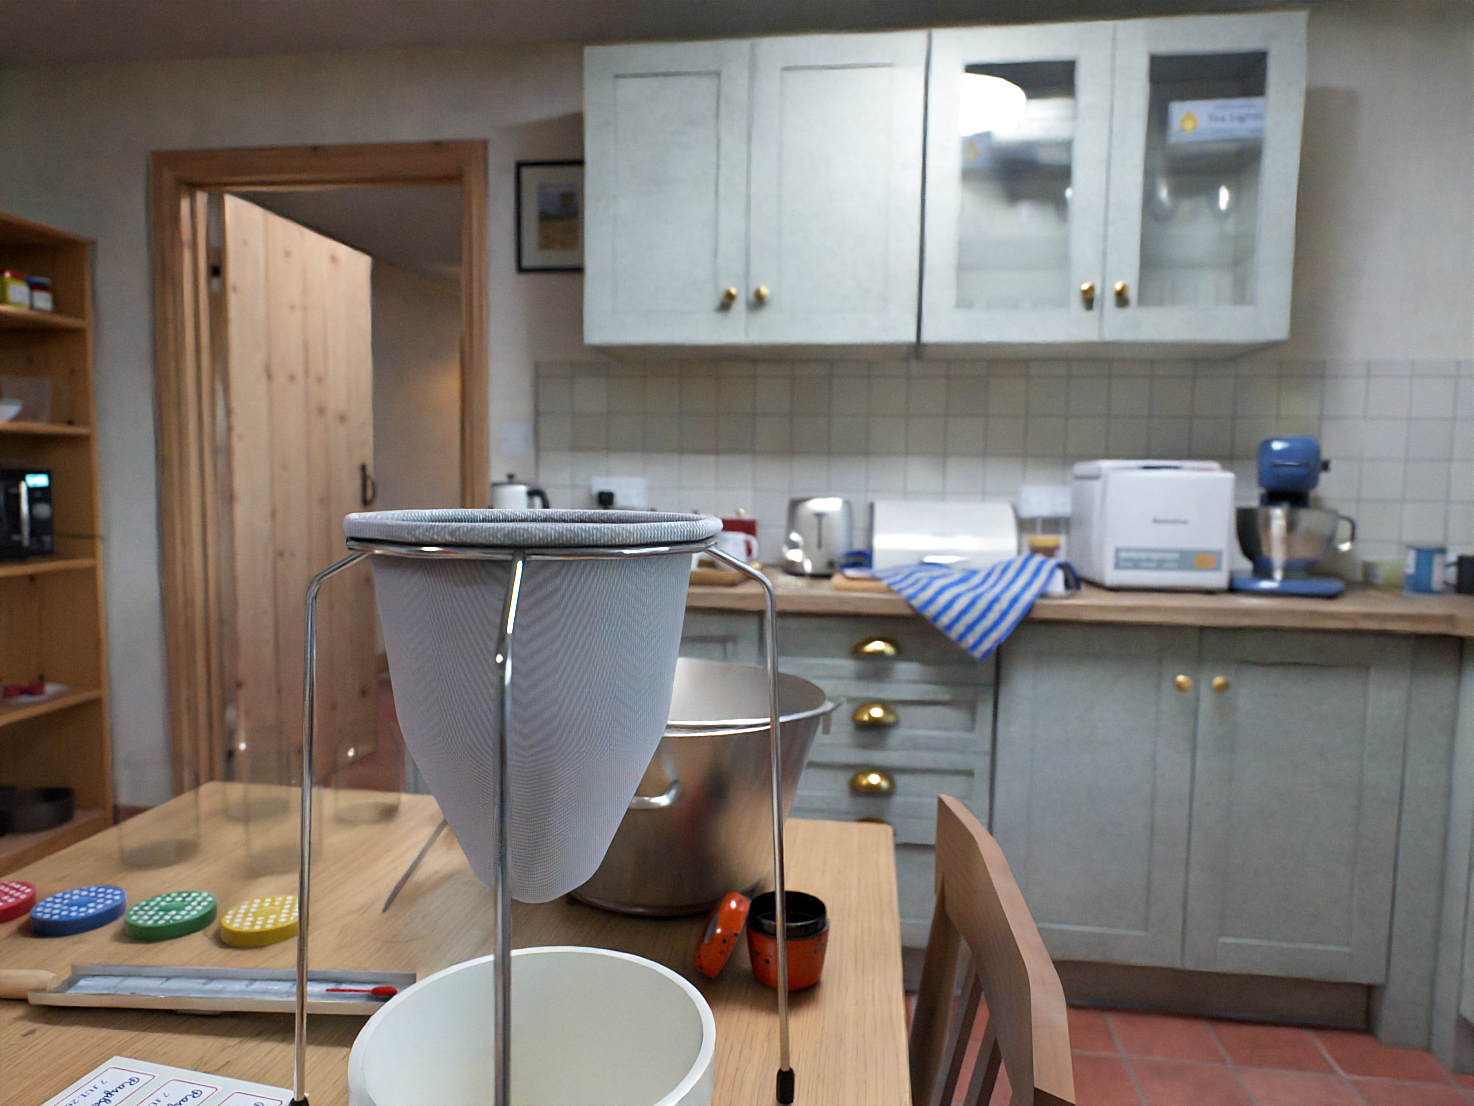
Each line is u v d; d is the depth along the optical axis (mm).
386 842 1020
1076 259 2172
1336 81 2366
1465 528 2403
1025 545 2556
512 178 2674
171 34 2617
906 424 2574
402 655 429
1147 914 2034
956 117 2182
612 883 821
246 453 3078
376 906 869
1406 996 1970
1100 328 2187
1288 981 2061
